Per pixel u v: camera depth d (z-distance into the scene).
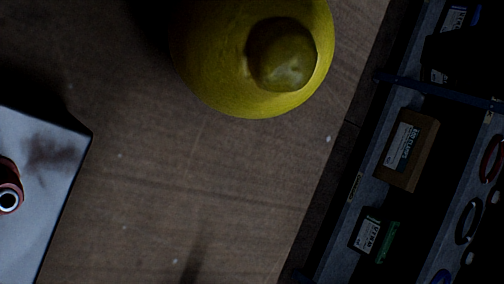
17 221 0.153
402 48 1.925
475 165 1.485
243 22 0.148
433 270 1.519
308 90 0.168
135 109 0.210
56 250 0.203
